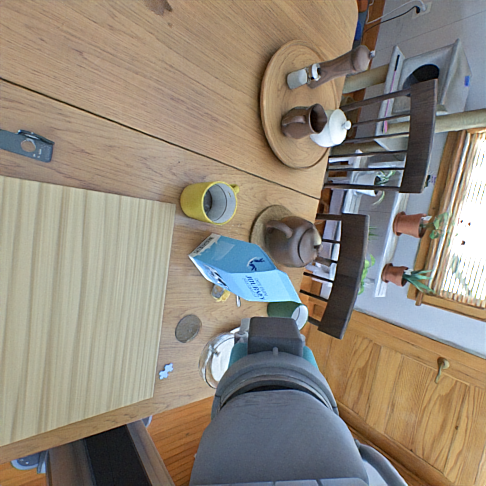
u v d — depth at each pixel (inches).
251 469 3.88
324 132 26.99
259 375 5.29
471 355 56.79
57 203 16.72
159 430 60.86
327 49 30.00
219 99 22.70
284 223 26.25
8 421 17.22
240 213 26.46
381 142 59.77
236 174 25.28
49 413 18.67
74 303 18.38
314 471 3.76
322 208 77.03
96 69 16.90
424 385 66.05
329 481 3.23
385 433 71.62
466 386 60.10
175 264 22.97
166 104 20.02
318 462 3.83
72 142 16.82
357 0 74.05
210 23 20.99
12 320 16.38
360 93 81.90
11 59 14.44
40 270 16.81
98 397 20.65
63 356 18.56
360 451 4.58
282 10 25.11
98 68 16.95
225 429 4.38
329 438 4.07
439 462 62.46
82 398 19.90
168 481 31.13
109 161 18.32
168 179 21.19
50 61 15.45
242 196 26.22
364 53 22.60
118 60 17.56
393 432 70.21
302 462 3.86
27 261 16.31
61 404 19.05
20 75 14.77
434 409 64.10
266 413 4.45
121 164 18.83
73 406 19.60
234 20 22.23
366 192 62.75
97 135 17.60
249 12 22.97
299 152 28.52
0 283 15.70
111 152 18.30
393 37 76.34
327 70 25.18
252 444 4.13
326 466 3.78
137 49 18.13
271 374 5.27
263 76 24.14
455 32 65.00
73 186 17.28
